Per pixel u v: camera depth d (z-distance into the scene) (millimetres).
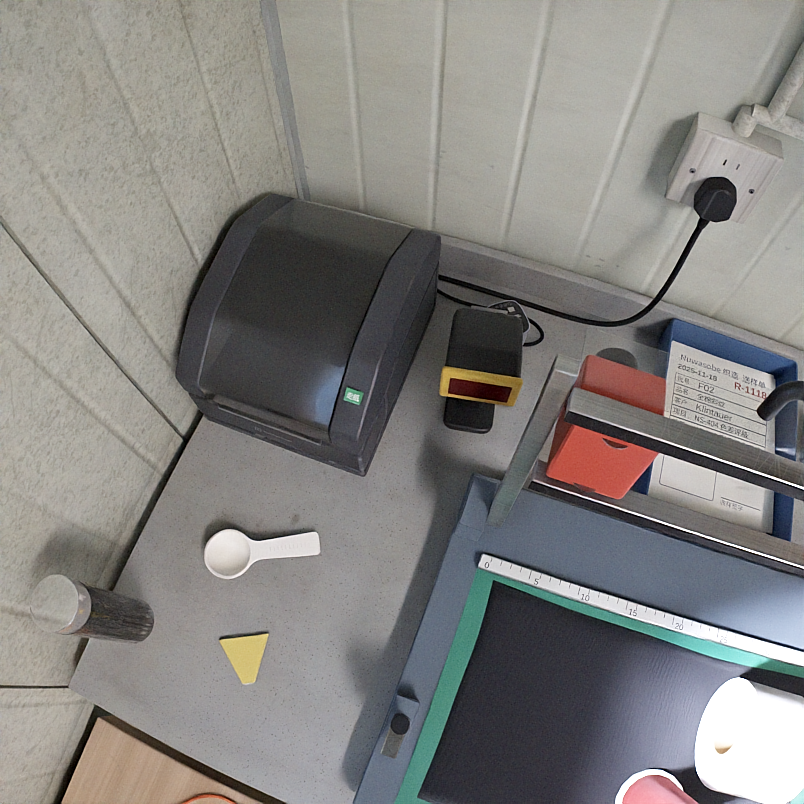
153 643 519
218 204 559
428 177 641
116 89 367
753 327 640
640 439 319
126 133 396
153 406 566
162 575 551
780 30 350
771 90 394
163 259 502
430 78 520
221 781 546
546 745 448
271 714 491
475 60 486
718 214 468
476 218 671
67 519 474
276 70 562
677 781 423
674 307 636
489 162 589
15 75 282
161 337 541
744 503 562
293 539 559
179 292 546
